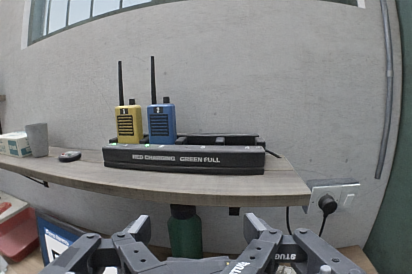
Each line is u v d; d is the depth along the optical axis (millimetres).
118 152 368
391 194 377
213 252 540
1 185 723
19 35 506
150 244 575
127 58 458
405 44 305
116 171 361
